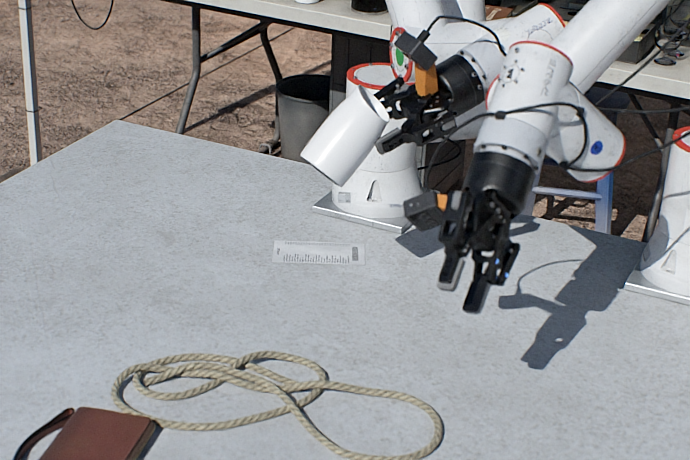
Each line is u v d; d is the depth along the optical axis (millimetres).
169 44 5439
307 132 4218
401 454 1505
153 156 2251
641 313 1823
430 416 1567
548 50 1477
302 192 2142
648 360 1712
